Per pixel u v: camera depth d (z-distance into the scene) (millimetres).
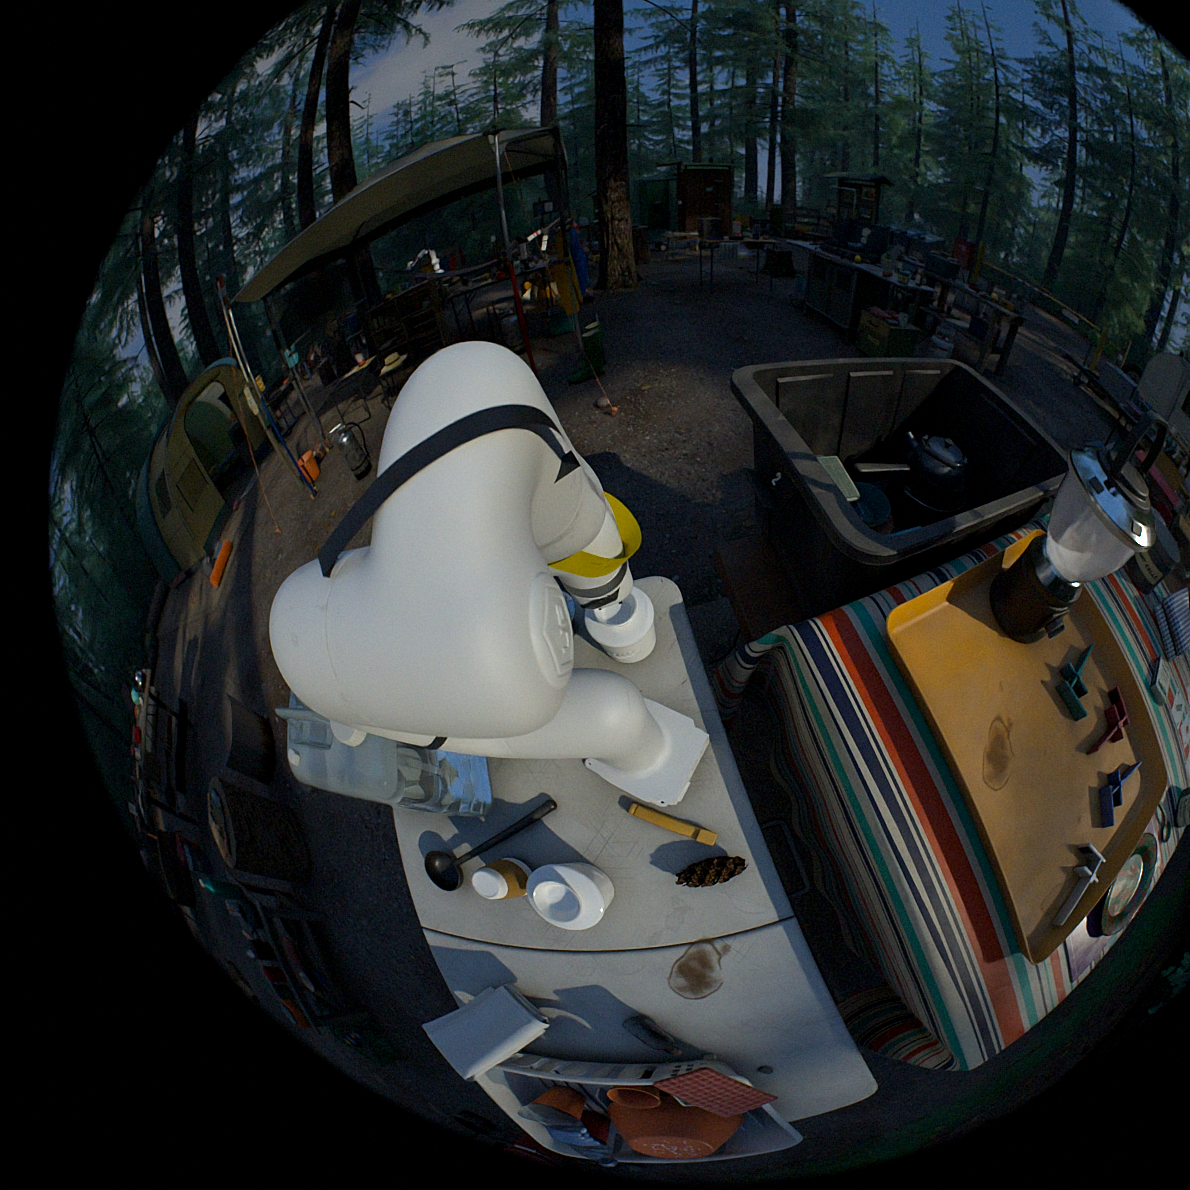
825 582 635
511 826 354
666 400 2461
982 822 235
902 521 941
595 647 575
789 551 803
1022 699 356
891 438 965
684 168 6977
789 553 806
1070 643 395
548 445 155
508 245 1526
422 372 109
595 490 251
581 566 336
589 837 375
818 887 511
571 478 198
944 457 784
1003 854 219
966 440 883
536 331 3588
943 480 824
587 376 2660
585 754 254
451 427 101
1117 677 321
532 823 369
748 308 3793
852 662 421
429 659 83
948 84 5533
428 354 3591
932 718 333
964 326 3139
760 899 318
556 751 246
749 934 277
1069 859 166
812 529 648
